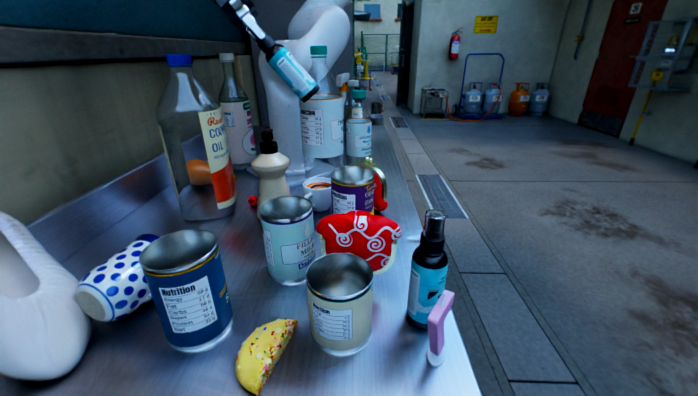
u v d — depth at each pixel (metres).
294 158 0.786
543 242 2.020
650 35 3.543
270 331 0.344
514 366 1.235
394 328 0.366
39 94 0.499
